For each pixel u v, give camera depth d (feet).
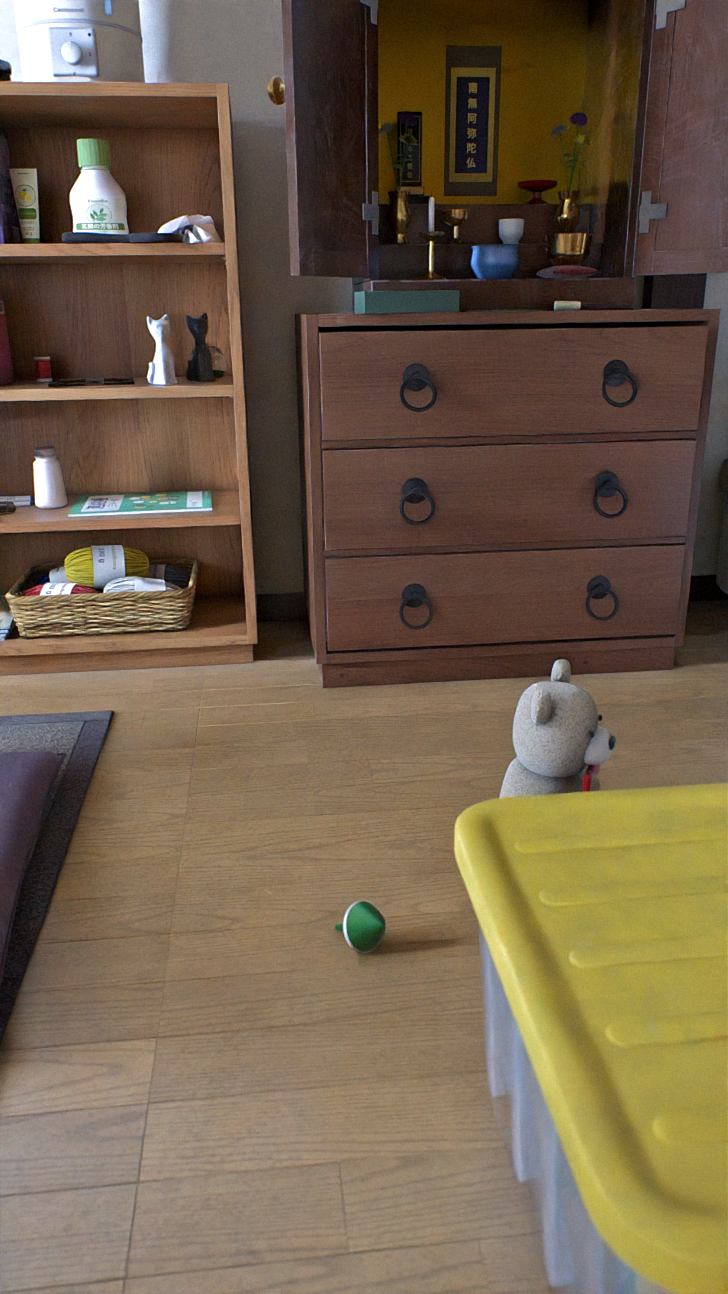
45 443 5.910
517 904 2.047
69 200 5.465
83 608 5.509
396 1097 2.575
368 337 4.680
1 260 5.147
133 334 5.749
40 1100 2.581
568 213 5.312
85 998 2.962
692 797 2.483
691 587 6.792
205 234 5.158
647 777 4.302
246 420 5.402
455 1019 2.854
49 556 6.154
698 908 2.047
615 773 4.342
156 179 5.477
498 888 2.105
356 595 5.131
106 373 5.809
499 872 2.164
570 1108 1.525
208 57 5.377
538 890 2.118
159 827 3.939
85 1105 2.562
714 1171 1.426
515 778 3.430
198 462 6.052
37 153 5.367
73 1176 2.352
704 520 6.659
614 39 5.022
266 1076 2.651
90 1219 2.240
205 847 3.788
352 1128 2.479
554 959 1.893
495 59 5.402
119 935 3.260
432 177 5.584
